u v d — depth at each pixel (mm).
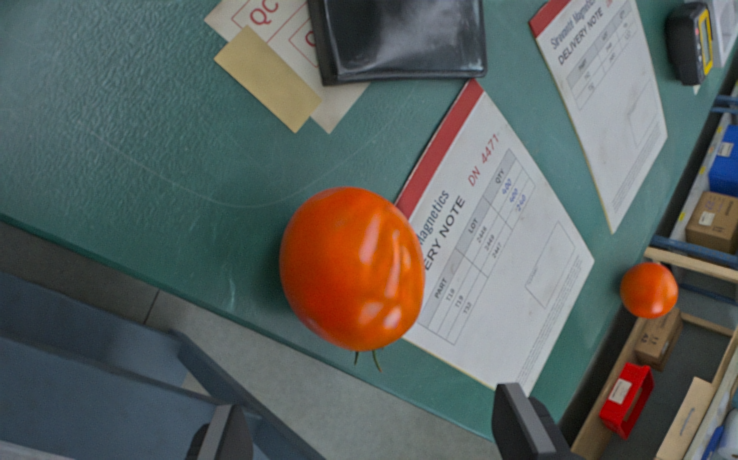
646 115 303
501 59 186
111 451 364
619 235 366
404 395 266
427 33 143
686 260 1752
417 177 193
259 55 115
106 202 109
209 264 149
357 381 1197
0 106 69
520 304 304
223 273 155
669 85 310
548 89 220
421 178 195
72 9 67
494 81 192
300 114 140
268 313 178
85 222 108
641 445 2392
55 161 90
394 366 249
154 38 89
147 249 128
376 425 1332
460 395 306
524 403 129
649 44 260
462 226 230
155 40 90
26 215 92
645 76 275
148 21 84
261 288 170
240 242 153
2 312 443
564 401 435
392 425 1384
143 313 708
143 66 92
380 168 179
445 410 302
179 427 411
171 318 755
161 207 124
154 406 381
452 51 157
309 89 136
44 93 76
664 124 331
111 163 104
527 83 207
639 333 2064
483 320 283
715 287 2272
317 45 124
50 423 307
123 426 364
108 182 106
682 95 335
